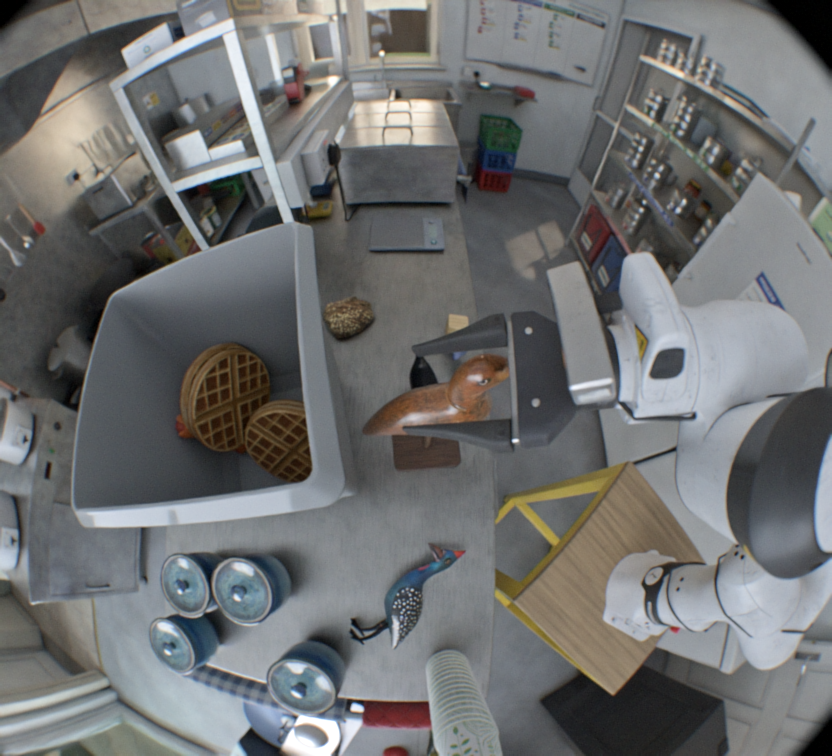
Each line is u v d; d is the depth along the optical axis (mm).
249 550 506
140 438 326
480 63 1435
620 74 1106
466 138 2167
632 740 365
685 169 970
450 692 287
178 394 437
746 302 119
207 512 199
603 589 436
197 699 908
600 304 155
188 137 385
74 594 652
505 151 1946
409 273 750
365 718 366
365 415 607
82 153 824
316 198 918
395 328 684
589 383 137
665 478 937
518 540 1297
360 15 1117
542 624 423
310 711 295
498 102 1768
